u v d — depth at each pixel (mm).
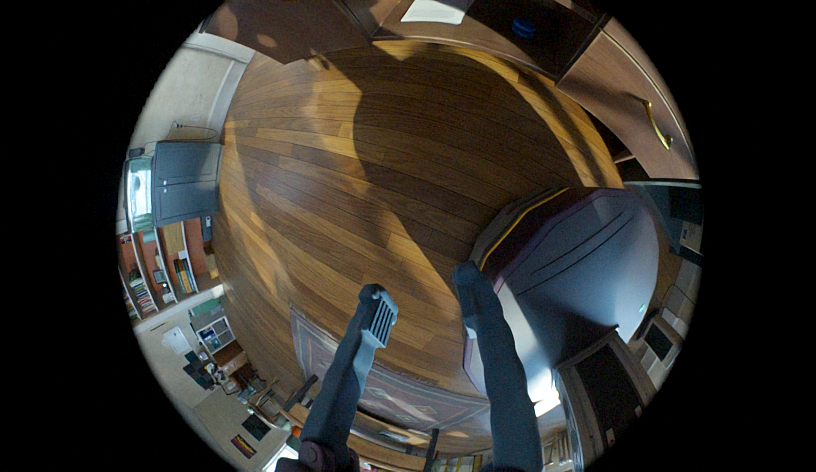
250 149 647
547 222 177
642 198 237
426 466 392
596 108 156
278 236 663
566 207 167
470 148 412
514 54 191
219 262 1118
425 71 389
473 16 179
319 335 718
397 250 518
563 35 99
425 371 597
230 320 1557
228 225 860
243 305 1057
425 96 409
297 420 487
